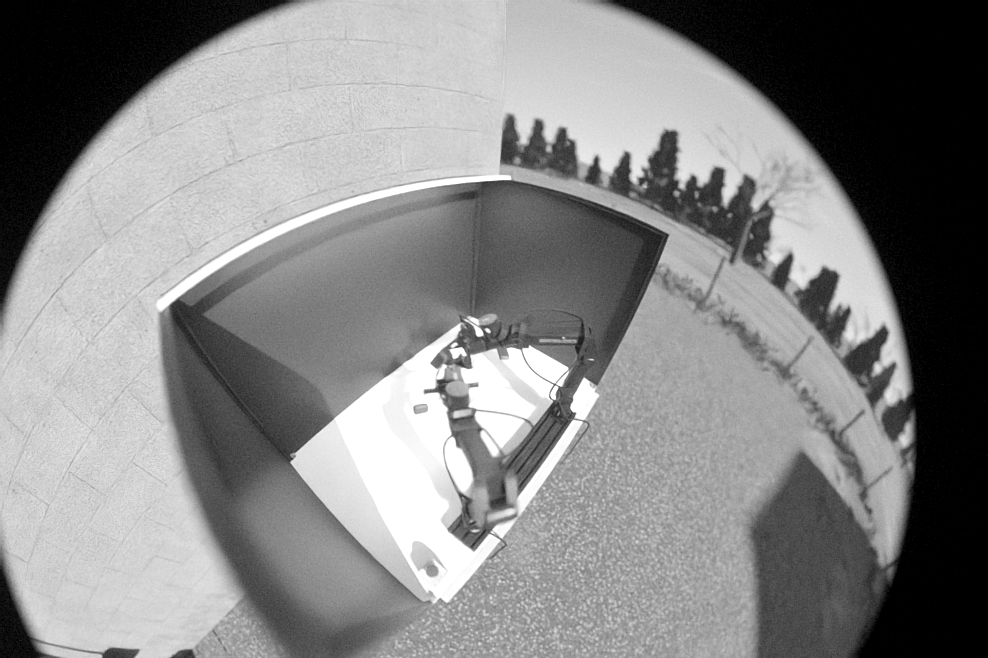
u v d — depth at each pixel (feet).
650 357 9.264
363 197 1.698
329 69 0.830
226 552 0.394
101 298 0.862
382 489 3.371
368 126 1.709
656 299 12.244
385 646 4.615
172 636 3.049
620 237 2.415
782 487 5.935
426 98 1.715
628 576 5.232
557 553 5.664
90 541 1.319
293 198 1.875
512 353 4.651
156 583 2.522
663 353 9.488
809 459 6.481
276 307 2.238
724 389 8.611
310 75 0.797
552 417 3.760
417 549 2.991
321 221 1.987
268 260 1.858
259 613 0.344
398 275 3.230
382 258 2.861
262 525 0.735
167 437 2.173
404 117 1.834
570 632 4.687
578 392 4.209
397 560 2.919
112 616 1.597
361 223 2.324
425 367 4.455
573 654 4.403
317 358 3.062
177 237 1.225
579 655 4.374
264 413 2.838
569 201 2.478
